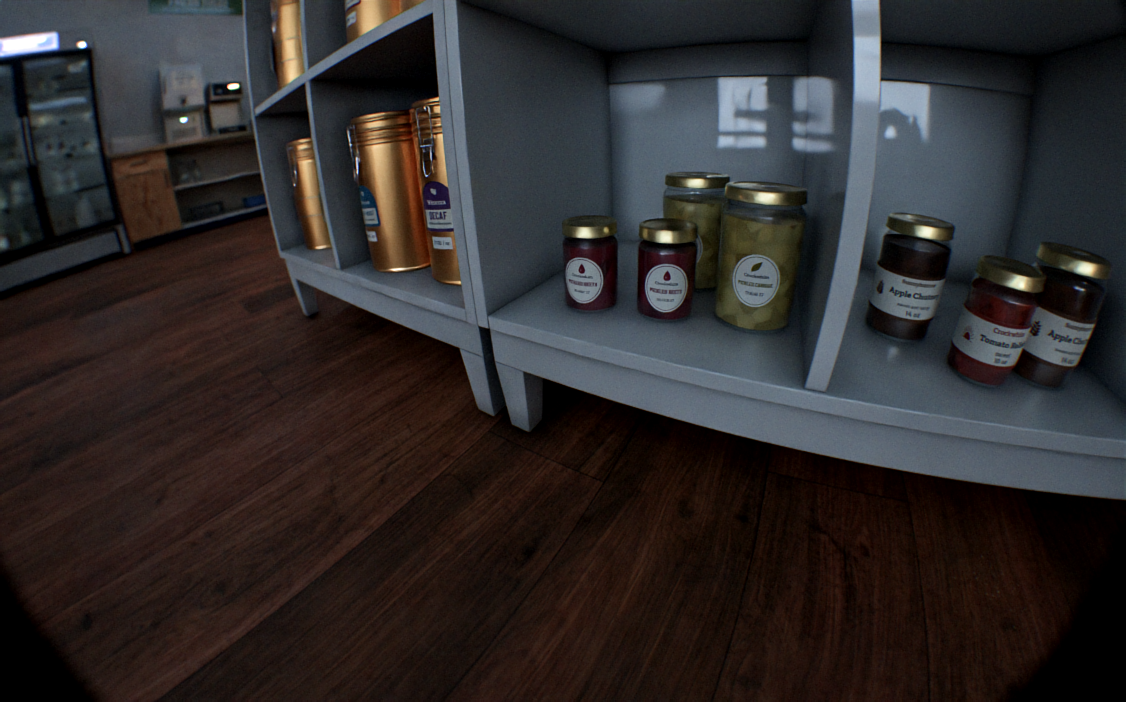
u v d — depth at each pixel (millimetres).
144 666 135
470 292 442
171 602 205
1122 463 100
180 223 2543
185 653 165
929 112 375
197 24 2586
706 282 459
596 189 646
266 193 788
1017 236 325
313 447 467
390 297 576
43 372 540
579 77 547
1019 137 301
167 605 200
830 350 244
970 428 184
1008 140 313
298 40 652
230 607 224
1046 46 207
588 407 554
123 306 1027
